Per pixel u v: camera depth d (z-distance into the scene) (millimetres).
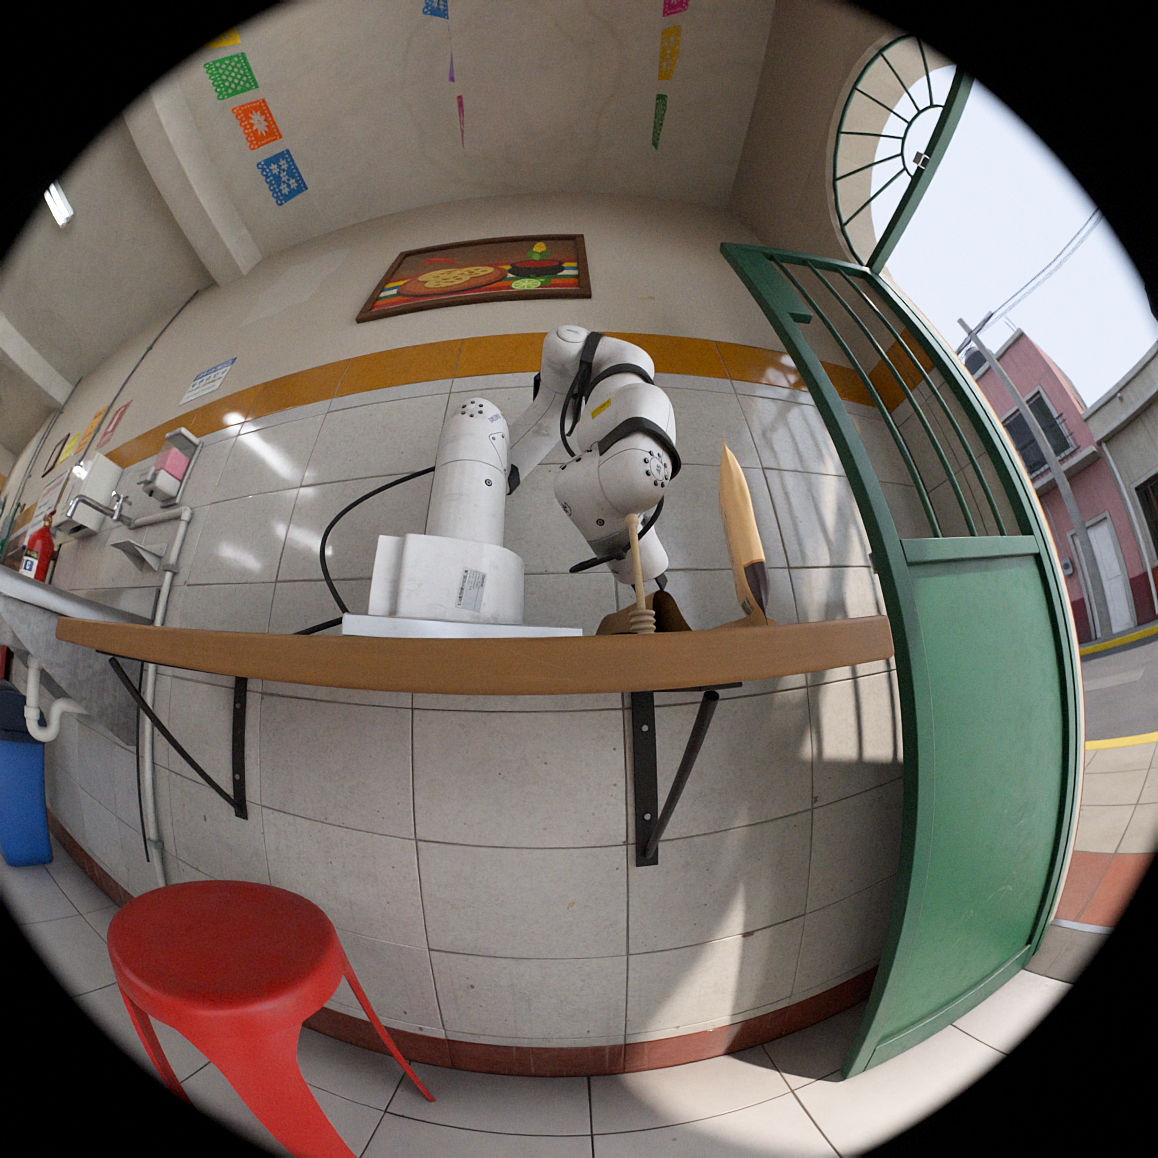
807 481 604
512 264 846
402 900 381
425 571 272
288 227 1036
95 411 847
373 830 416
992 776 252
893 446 652
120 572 537
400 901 380
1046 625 288
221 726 448
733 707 480
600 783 449
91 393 949
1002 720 272
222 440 653
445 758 456
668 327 752
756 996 312
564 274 820
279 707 467
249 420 669
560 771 454
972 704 293
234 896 242
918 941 196
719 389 673
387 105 594
